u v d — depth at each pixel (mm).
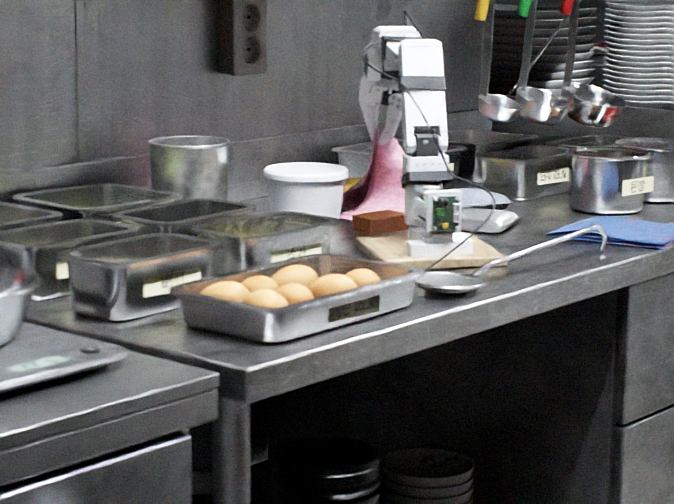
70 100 2217
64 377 1521
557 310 2186
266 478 2488
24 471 1374
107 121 2273
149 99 2327
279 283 1778
